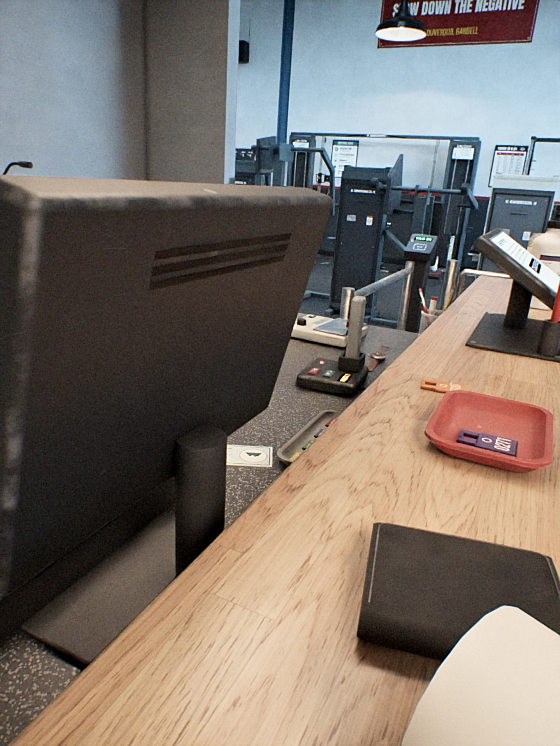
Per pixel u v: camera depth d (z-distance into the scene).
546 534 0.384
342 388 1.140
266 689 0.253
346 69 9.369
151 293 0.352
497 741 0.166
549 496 0.433
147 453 0.446
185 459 0.478
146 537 0.654
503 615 0.200
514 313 0.936
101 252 0.295
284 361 1.347
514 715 0.168
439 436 0.510
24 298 0.265
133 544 0.640
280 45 9.749
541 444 0.494
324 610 0.302
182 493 0.493
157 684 0.252
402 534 0.344
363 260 5.504
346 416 0.557
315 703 0.248
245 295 0.479
